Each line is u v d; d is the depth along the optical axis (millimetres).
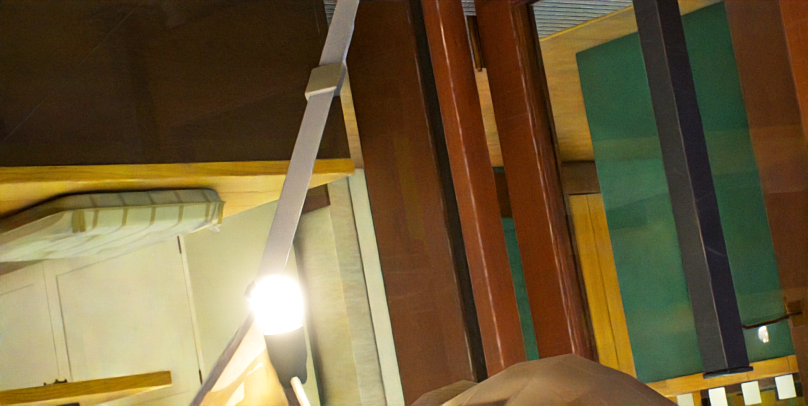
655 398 89
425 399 95
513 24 3734
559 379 89
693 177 3135
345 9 2980
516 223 3755
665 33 3164
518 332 3727
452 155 3752
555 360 92
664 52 3157
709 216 3138
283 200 2572
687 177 3134
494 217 3749
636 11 3199
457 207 3755
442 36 3760
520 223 3747
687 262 3144
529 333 7193
